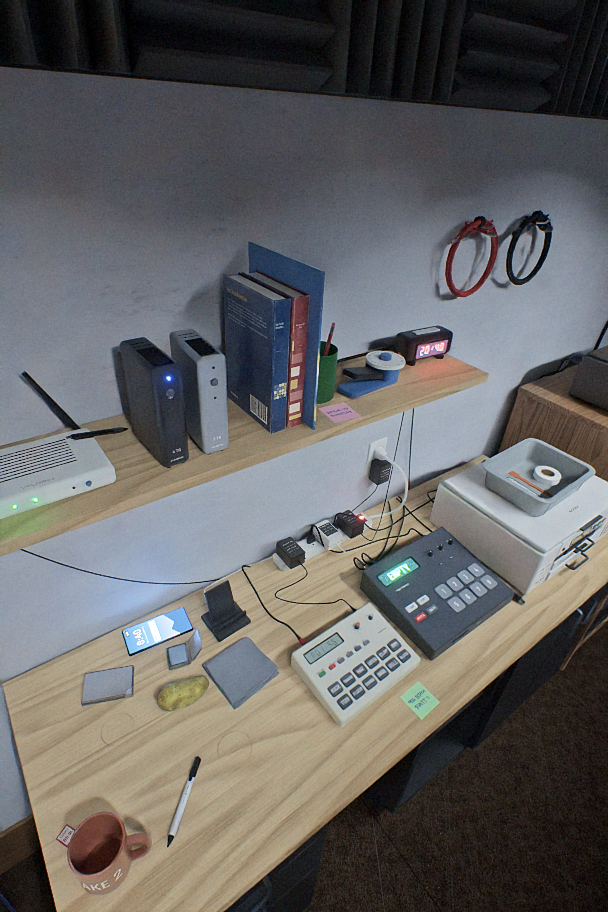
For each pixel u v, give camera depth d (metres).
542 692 1.894
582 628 1.715
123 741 0.953
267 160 0.837
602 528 1.433
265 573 1.316
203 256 0.854
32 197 0.672
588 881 1.426
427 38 0.857
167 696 0.982
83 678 1.051
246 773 0.919
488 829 1.518
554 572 1.335
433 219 1.130
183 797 0.871
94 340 0.815
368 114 0.906
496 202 1.227
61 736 0.954
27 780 0.890
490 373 1.616
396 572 1.256
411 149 1.000
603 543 1.483
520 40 0.985
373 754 0.959
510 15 0.938
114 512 0.712
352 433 1.342
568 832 1.523
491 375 1.627
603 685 1.932
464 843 1.485
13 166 0.644
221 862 0.809
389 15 0.793
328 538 1.330
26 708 0.994
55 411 0.834
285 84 0.769
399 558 1.288
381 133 0.941
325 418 0.933
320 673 1.041
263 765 0.932
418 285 1.209
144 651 1.111
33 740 0.946
